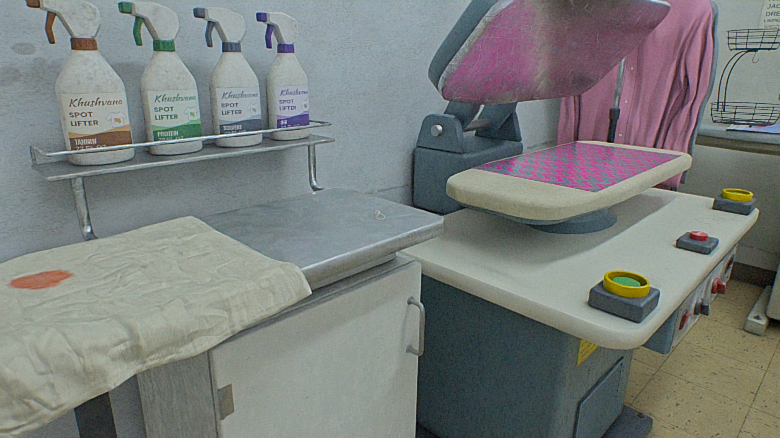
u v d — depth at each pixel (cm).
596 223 124.4
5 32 76.8
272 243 77.3
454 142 136.3
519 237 117.9
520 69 118.3
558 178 112.3
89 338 50.4
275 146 99.6
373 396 94.4
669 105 167.9
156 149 87.9
